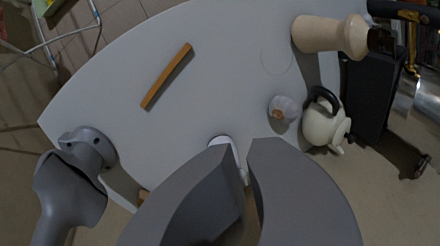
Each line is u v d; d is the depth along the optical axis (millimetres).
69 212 99
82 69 149
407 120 139
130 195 288
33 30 331
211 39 192
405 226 96
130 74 181
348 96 291
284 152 58
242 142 300
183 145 264
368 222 168
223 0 166
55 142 174
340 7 202
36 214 232
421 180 121
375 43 92
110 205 500
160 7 707
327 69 275
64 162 124
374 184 216
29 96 369
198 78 215
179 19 165
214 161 65
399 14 82
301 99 293
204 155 75
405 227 94
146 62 181
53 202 85
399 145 227
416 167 134
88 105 176
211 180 58
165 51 182
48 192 84
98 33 644
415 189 124
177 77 205
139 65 180
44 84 503
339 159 321
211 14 173
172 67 187
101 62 157
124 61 169
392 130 191
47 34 444
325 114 246
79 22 541
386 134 278
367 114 248
